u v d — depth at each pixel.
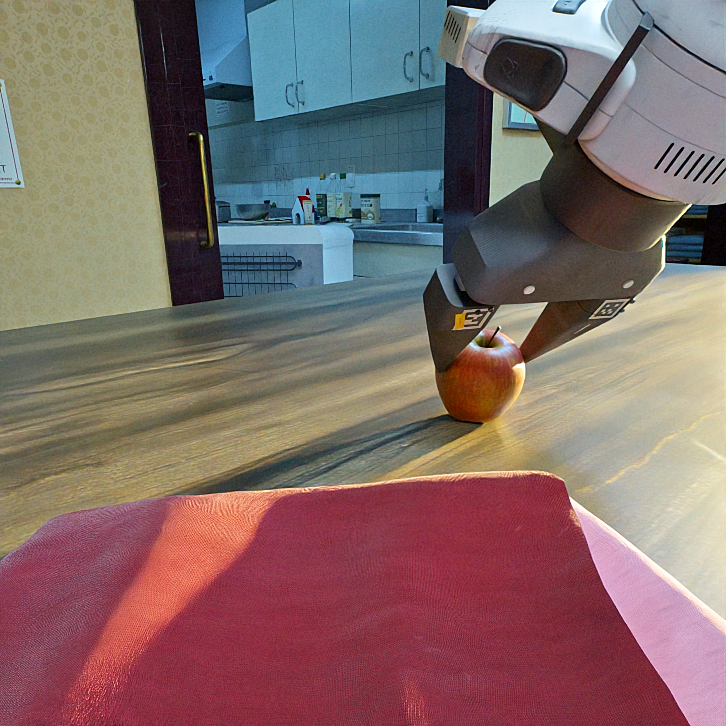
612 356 0.559
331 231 1.970
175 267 1.325
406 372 0.526
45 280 1.173
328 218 3.170
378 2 2.646
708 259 3.554
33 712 0.147
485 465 0.345
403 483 0.237
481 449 0.367
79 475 0.347
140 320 0.777
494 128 1.955
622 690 0.148
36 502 0.318
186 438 0.395
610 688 0.150
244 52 3.473
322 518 0.230
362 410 0.437
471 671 0.161
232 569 0.200
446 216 2.049
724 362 0.531
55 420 0.434
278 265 1.878
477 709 0.148
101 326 0.746
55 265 1.179
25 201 1.127
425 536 0.209
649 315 0.728
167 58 1.236
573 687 0.154
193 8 1.303
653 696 0.143
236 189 4.469
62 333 0.712
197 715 0.152
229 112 4.323
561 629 0.172
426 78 2.521
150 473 0.347
